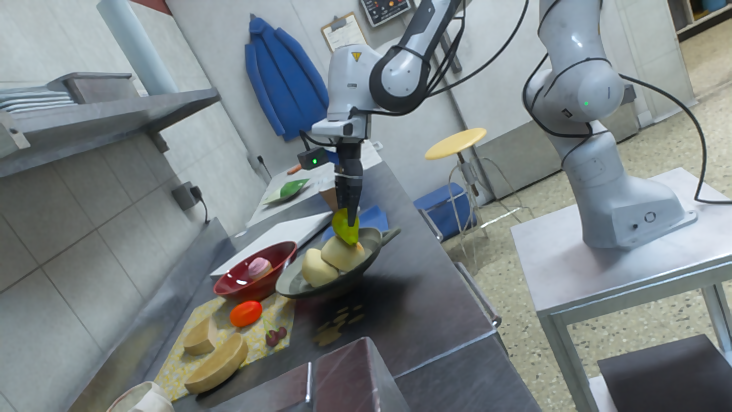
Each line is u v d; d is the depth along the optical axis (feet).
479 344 2.148
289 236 4.923
